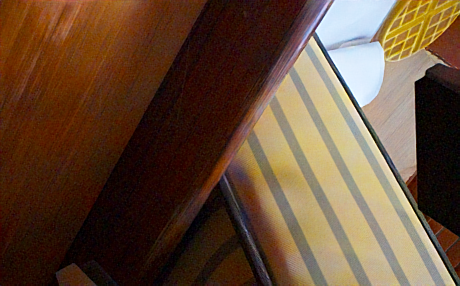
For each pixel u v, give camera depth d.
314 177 0.471
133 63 0.409
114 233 0.465
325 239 0.440
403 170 2.056
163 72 0.427
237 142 0.419
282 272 0.419
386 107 1.760
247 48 0.398
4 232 0.441
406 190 0.510
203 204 0.444
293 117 0.499
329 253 0.435
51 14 0.356
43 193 0.438
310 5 0.380
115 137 0.441
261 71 0.397
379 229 0.463
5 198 0.423
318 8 0.381
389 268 0.445
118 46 0.394
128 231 0.459
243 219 0.437
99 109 0.418
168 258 0.462
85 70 0.392
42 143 0.410
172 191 0.437
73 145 0.425
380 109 1.750
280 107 0.500
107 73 0.403
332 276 0.424
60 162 0.429
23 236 0.454
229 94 0.408
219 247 0.440
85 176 0.449
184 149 0.429
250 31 0.396
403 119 1.851
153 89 0.432
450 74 0.122
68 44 0.374
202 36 0.413
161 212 0.443
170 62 0.425
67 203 0.457
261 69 0.397
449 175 0.125
